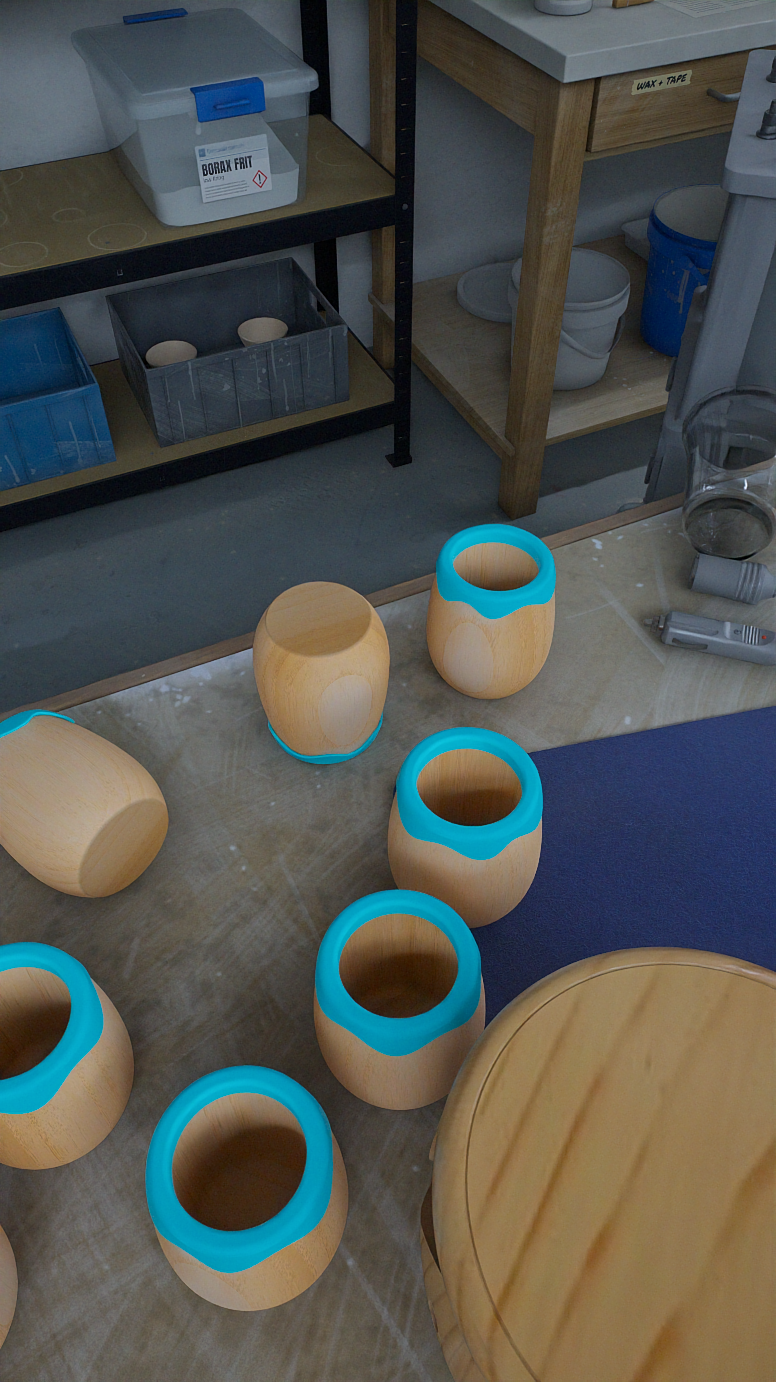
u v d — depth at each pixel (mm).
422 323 2276
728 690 577
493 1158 299
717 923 478
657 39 1456
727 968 338
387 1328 374
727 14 1528
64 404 1835
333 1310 378
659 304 2118
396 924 413
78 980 377
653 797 526
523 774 435
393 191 1789
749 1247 283
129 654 1845
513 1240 285
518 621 521
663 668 589
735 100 1569
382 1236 394
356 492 2150
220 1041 445
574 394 2086
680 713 566
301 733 519
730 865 499
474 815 493
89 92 1867
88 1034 367
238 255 1731
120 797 454
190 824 520
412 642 604
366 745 543
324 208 1747
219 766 544
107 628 1888
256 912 487
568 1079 314
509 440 1978
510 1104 309
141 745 554
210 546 2039
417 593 634
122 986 462
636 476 2180
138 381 1982
